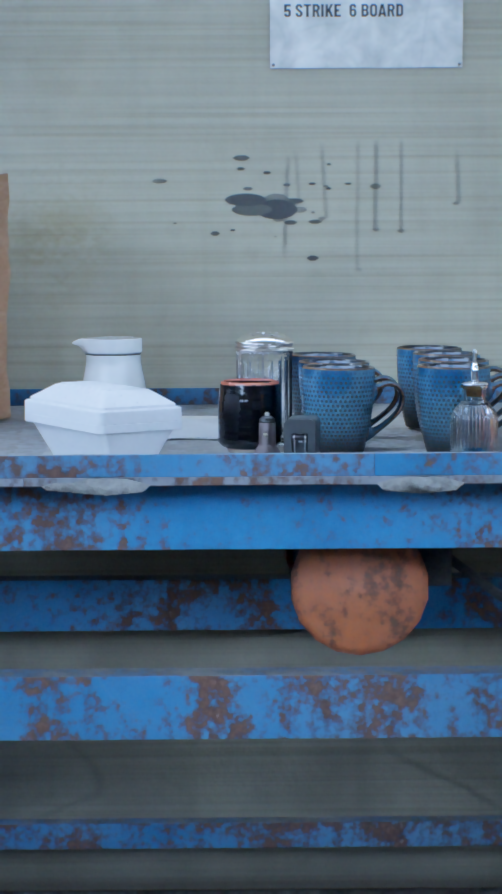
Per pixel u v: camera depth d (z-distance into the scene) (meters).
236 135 3.304
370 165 3.311
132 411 2.465
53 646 3.394
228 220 3.319
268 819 3.250
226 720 2.538
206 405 3.277
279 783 3.422
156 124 3.301
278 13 3.281
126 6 3.281
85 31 3.284
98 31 3.285
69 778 3.418
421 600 2.698
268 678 2.533
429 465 2.408
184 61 3.291
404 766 3.421
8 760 3.414
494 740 3.417
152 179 3.311
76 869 3.436
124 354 3.040
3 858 3.433
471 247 3.327
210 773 3.419
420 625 3.199
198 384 3.348
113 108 3.298
